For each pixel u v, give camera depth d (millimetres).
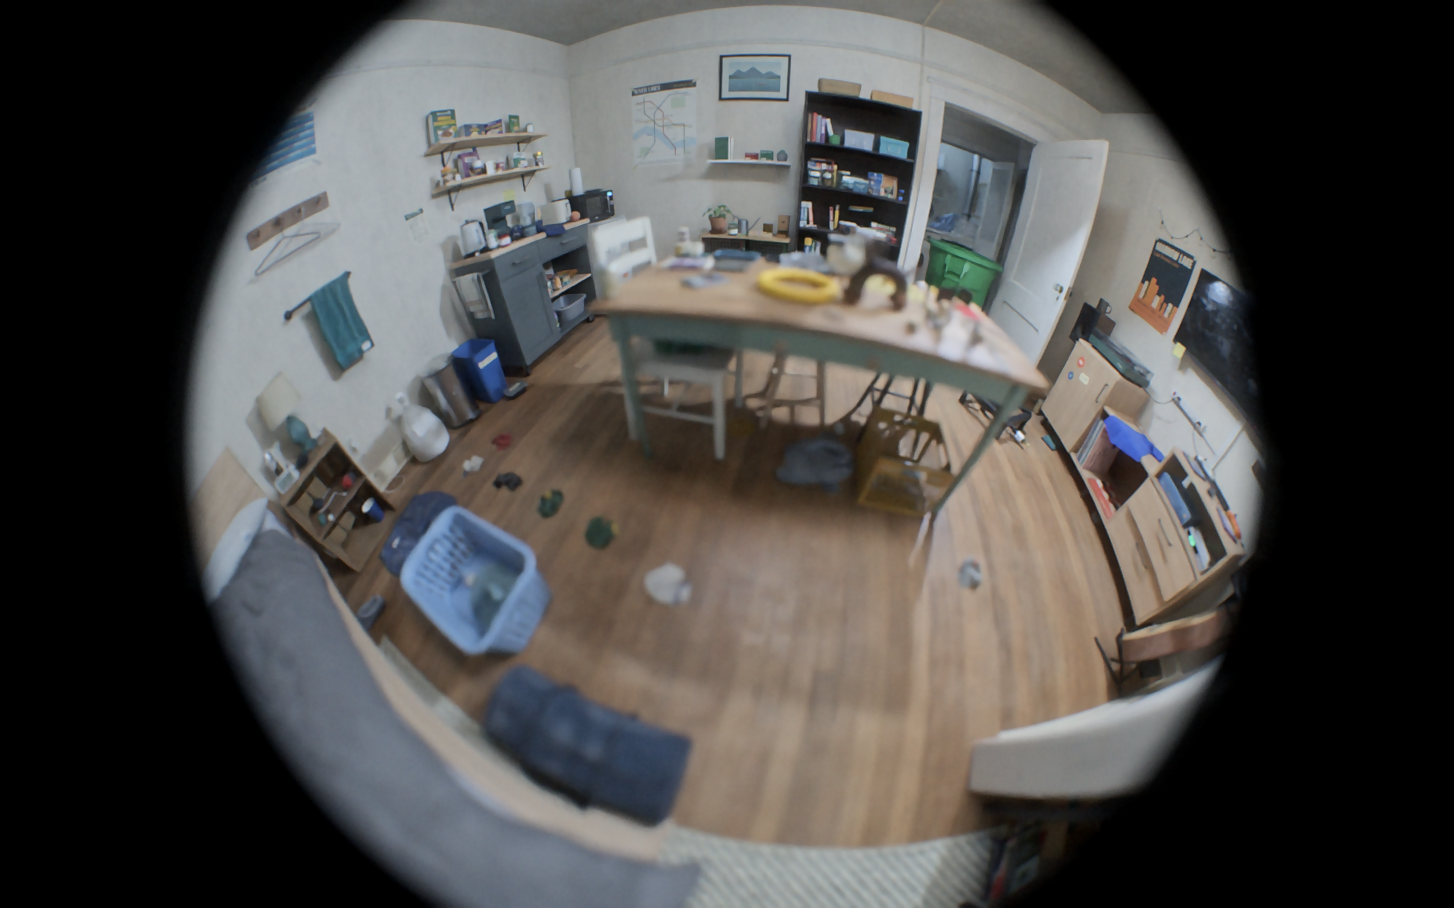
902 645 857
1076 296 1515
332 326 731
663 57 1368
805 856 401
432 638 776
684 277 1098
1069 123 713
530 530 1167
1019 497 1257
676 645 895
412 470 1362
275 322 433
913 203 1830
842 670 823
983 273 1864
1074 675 589
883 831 423
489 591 809
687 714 741
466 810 180
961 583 984
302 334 609
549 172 1906
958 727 616
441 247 1311
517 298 1640
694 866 282
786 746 666
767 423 1639
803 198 2044
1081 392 1240
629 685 794
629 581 1047
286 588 284
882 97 1179
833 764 612
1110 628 650
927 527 1182
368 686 279
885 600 980
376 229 833
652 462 1446
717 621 956
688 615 969
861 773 578
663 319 945
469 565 1016
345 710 183
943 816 406
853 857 375
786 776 599
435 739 347
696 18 1077
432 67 509
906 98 1120
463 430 1607
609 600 992
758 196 2152
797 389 1856
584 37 1162
